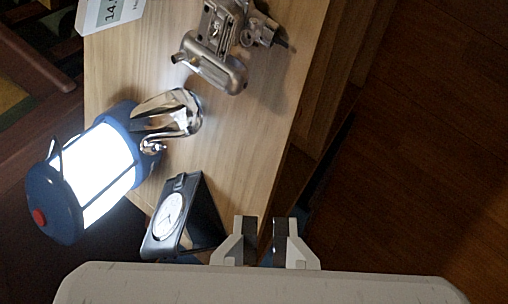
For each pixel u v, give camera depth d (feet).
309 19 1.425
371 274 0.712
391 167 3.968
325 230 4.656
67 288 0.666
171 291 0.667
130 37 1.880
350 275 0.707
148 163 1.974
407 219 4.092
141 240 4.585
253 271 0.704
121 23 1.732
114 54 1.974
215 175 1.943
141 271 0.695
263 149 1.740
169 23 1.738
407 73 3.567
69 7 3.465
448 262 4.046
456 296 0.673
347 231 4.509
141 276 0.688
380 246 4.369
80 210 1.680
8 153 2.209
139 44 1.869
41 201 1.652
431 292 0.684
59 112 2.474
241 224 0.838
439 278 0.710
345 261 4.679
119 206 3.772
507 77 3.207
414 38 3.434
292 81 1.549
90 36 2.009
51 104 2.494
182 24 1.706
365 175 4.140
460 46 3.288
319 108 2.707
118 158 1.845
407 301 0.669
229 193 1.941
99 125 1.890
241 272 0.701
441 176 3.759
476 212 3.724
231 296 0.663
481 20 3.152
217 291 0.670
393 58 3.578
